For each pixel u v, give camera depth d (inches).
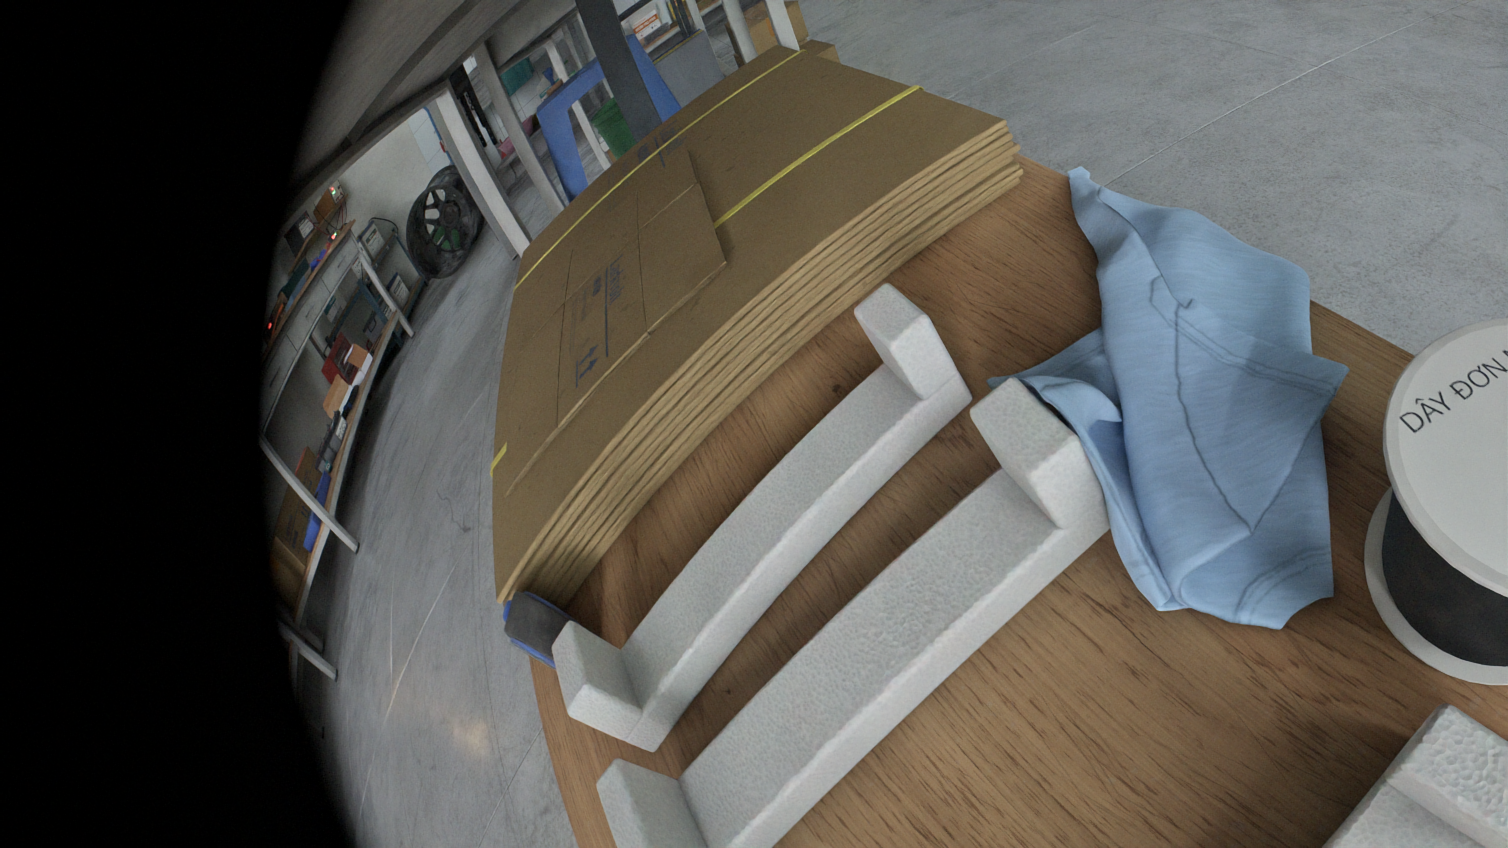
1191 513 11.68
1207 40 47.84
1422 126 39.40
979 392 14.47
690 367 12.19
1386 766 10.11
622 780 5.77
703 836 6.89
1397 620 11.53
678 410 12.18
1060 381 11.40
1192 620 11.56
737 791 7.62
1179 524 11.49
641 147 21.92
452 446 22.24
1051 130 39.39
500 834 8.91
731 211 15.91
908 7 63.33
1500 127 39.89
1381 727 10.51
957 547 10.98
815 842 8.25
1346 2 53.85
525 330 12.85
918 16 59.90
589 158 54.58
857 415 12.66
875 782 9.19
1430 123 39.69
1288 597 11.58
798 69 23.83
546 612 7.74
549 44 27.47
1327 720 10.58
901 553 11.98
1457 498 8.60
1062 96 42.45
